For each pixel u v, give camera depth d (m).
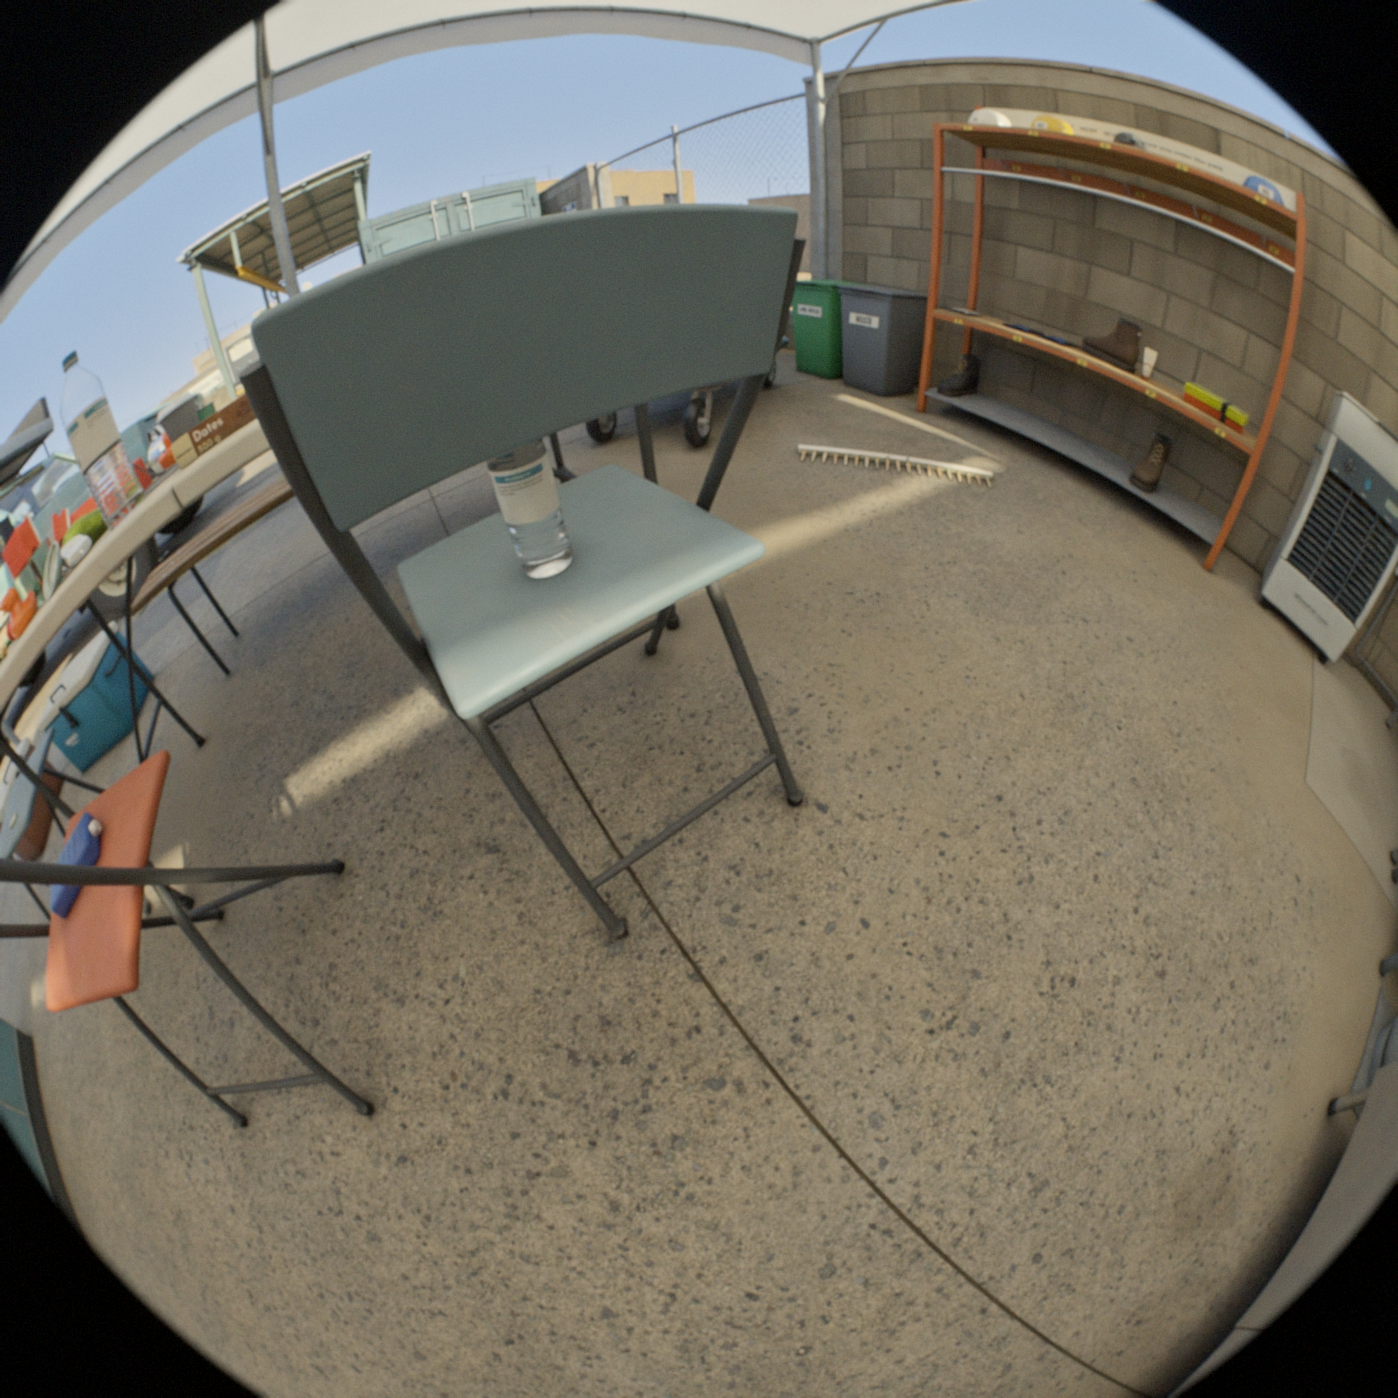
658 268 0.269
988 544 1.373
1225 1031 0.463
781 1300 0.350
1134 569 1.304
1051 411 1.940
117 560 0.318
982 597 1.209
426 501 1.842
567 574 0.548
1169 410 1.392
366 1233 0.357
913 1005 0.635
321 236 4.640
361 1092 0.535
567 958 0.714
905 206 1.760
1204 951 0.575
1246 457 1.162
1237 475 1.246
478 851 0.837
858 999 0.651
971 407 1.954
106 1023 0.423
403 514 1.793
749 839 0.835
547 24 0.614
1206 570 1.325
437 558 0.607
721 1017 0.650
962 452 1.846
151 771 0.395
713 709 1.018
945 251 1.804
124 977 0.216
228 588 1.684
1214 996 0.514
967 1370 0.185
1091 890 0.704
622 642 0.951
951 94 0.993
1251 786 0.764
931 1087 0.550
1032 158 1.039
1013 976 0.638
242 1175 0.345
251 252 3.213
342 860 0.819
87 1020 0.391
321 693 1.133
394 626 0.427
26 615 0.245
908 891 0.753
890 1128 0.519
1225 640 1.079
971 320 1.641
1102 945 0.638
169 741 1.061
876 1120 0.530
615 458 1.883
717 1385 0.233
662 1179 0.492
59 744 0.830
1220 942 0.574
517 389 0.288
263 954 0.671
